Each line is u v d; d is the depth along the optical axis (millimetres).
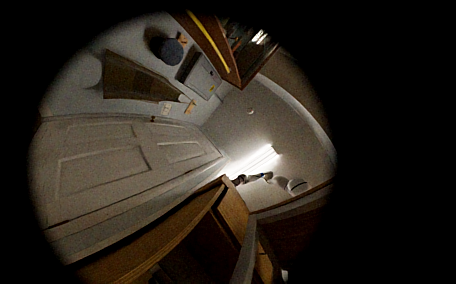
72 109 303
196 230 315
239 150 1300
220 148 1475
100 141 397
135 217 306
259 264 157
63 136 249
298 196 109
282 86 435
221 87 937
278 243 136
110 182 330
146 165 508
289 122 608
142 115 775
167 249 127
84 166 283
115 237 213
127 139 524
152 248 137
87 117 410
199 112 1272
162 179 499
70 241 111
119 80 384
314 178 448
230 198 303
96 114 458
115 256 140
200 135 1313
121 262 104
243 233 224
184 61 472
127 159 450
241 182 630
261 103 812
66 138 266
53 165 174
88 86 281
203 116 1427
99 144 384
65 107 254
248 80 564
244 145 1214
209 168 845
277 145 820
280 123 708
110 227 228
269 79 505
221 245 226
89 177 278
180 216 294
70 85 193
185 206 427
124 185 361
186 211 318
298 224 98
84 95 304
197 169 710
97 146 371
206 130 1675
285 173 788
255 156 1117
